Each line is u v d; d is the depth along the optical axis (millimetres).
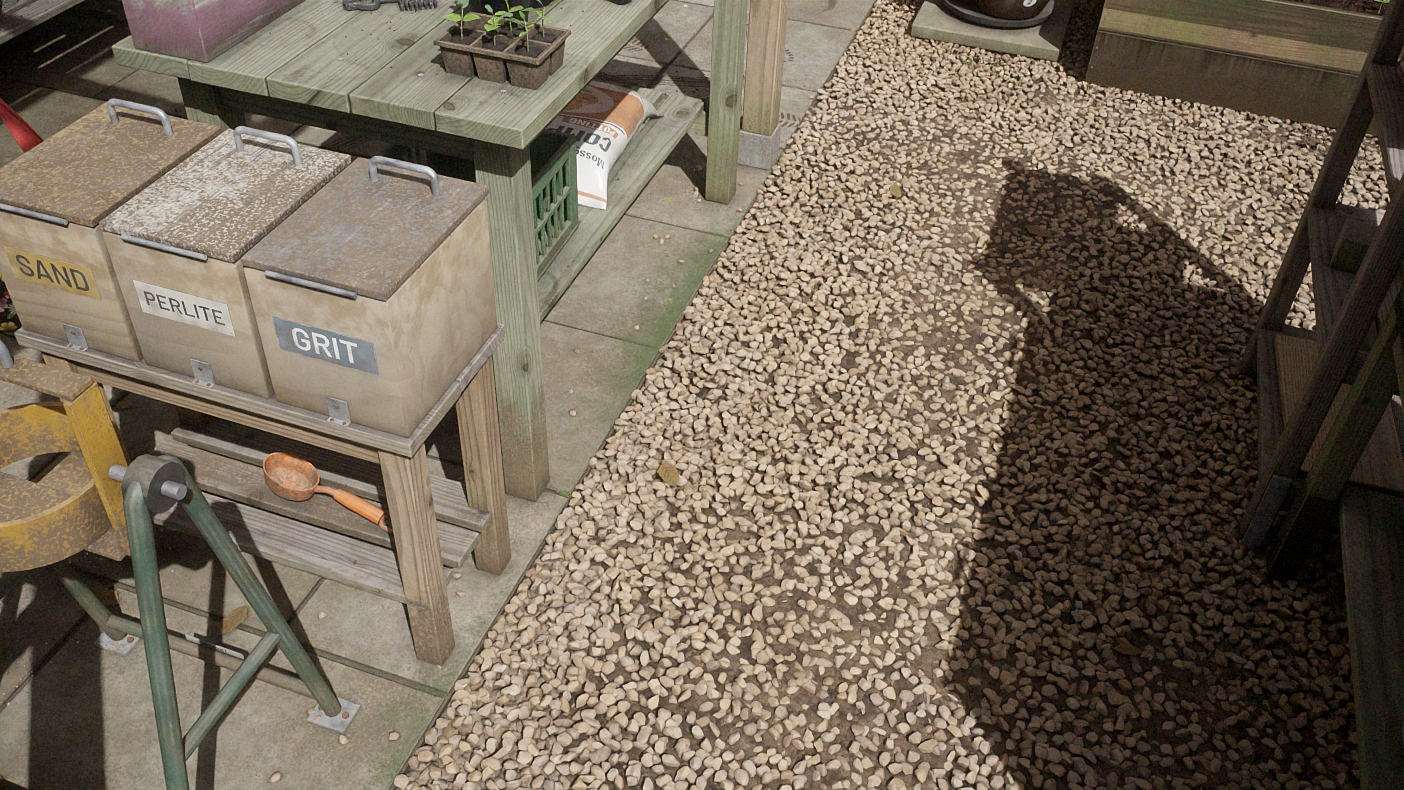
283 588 1933
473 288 1584
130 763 1682
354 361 1454
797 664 1856
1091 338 2540
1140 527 2117
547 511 2086
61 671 1794
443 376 1563
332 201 1512
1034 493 2164
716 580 1978
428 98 1613
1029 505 2151
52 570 1660
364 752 1711
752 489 2139
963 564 2033
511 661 1837
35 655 1818
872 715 1792
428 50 1726
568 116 2492
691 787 1686
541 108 1602
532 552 2012
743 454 2238
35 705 1747
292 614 1900
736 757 1726
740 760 1730
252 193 1520
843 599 1961
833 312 2559
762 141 2967
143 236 1446
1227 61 3290
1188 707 1815
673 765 1716
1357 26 3125
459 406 1747
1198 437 2319
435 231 1467
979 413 2332
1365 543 1817
